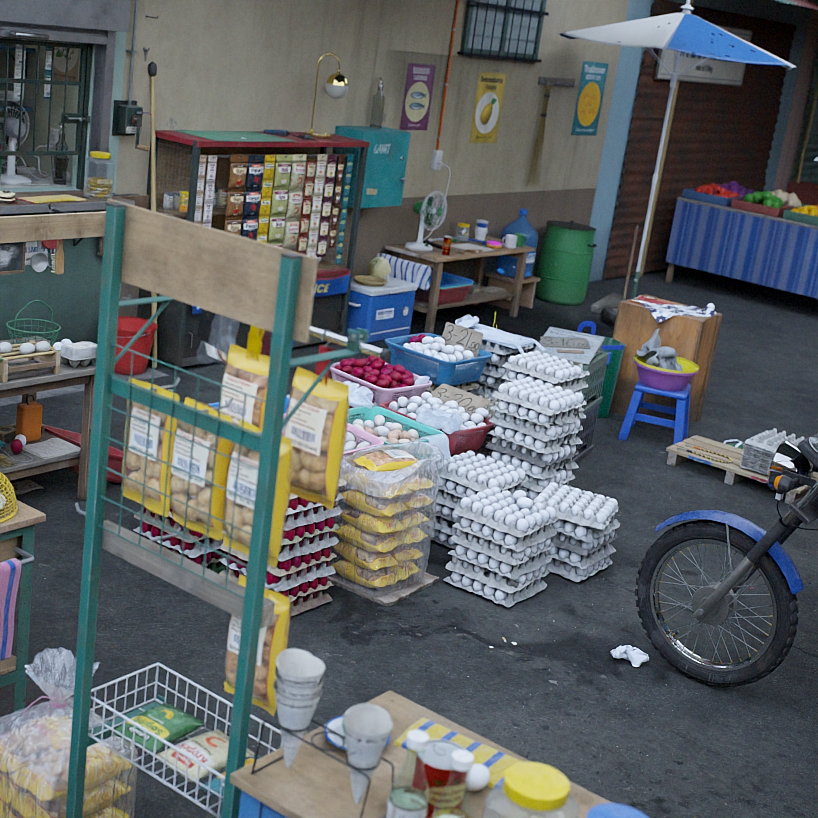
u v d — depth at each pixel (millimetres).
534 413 5245
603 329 9419
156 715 2689
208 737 2639
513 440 5322
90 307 6838
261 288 2185
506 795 1922
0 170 6334
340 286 7870
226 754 2601
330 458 2379
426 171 8827
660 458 6695
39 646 4041
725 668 4327
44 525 4902
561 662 4403
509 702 4099
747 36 11990
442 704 4032
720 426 7410
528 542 4734
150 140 6838
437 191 8526
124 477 2548
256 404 2459
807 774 3924
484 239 9355
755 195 11103
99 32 6306
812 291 10803
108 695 3824
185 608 4413
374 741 2089
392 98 8323
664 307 7243
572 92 10023
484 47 8919
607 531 5122
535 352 5971
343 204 7754
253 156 7044
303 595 4458
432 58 8533
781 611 4164
